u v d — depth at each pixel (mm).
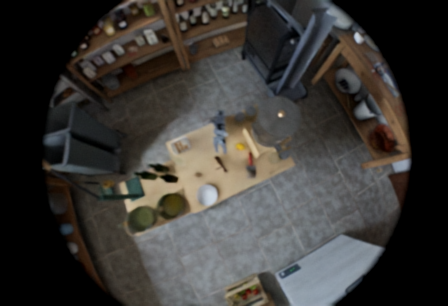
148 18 1388
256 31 1645
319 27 1178
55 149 1320
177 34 1638
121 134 1924
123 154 1954
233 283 1638
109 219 1784
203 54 2134
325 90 2164
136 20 1387
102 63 1656
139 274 1656
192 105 2097
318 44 1328
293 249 1730
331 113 2088
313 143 1996
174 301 1596
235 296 1568
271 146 986
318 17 1072
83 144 1274
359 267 1082
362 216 1801
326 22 1107
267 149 1012
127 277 1642
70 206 1595
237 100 2116
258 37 1672
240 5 1870
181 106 2094
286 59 1732
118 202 1829
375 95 1392
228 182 1120
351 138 2015
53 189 1630
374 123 1860
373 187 1876
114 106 2098
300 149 1978
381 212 1805
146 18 1389
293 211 1821
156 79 2185
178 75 2197
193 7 1423
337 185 1884
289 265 1692
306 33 1150
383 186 1877
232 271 1681
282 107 809
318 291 1099
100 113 2076
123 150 1965
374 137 1817
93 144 1551
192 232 1769
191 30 1764
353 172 1918
